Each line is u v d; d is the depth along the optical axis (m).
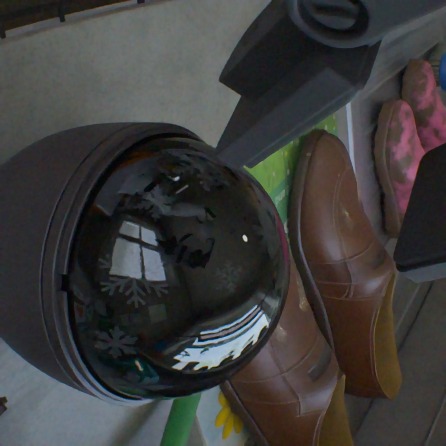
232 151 0.102
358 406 0.779
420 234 0.116
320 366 0.435
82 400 0.316
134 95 0.328
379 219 0.763
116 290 0.188
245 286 0.201
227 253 0.197
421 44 0.882
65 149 0.216
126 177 0.200
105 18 0.299
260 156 0.103
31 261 0.197
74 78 0.287
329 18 0.070
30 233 0.199
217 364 0.207
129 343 0.192
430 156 0.128
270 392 0.422
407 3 0.062
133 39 0.320
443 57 0.892
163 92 0.350
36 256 0.195
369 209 0.722
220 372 0.212
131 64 0.322
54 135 0.237
